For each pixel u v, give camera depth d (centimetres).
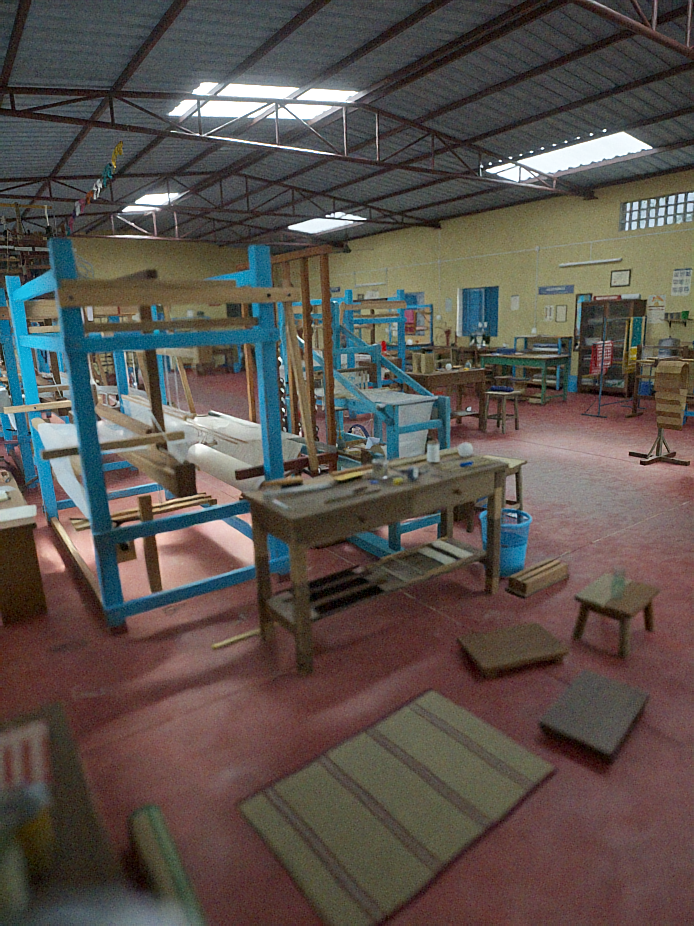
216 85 598.4
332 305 444.9
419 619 293.2
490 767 195.3
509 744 205.3
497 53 588.4
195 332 278.9
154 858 155.5
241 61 546.6
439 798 183.4
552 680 240.6
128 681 249.9
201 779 194.6
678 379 521.8
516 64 607.6
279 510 237.4
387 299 837.1
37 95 555.3
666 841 164.8
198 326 284.8
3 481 366.9
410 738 210.3
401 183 1054.3
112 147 780.7
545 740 206.9
